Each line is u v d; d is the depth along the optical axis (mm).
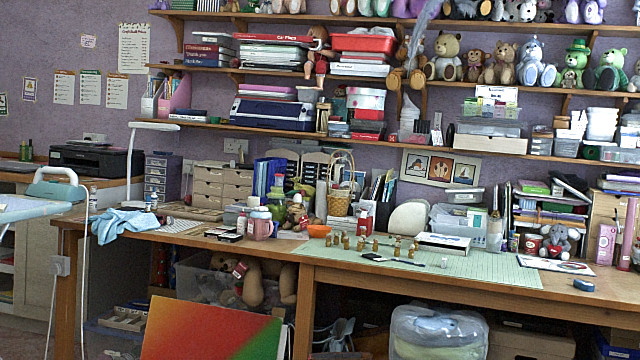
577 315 2210
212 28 3499
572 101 3006
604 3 2711
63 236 2775
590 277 2464
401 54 2992
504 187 3125
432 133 2987
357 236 2912
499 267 2501
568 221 2823
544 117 3047
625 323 2168
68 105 3803
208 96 3538
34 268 3258
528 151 3080
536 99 3050
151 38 3610
